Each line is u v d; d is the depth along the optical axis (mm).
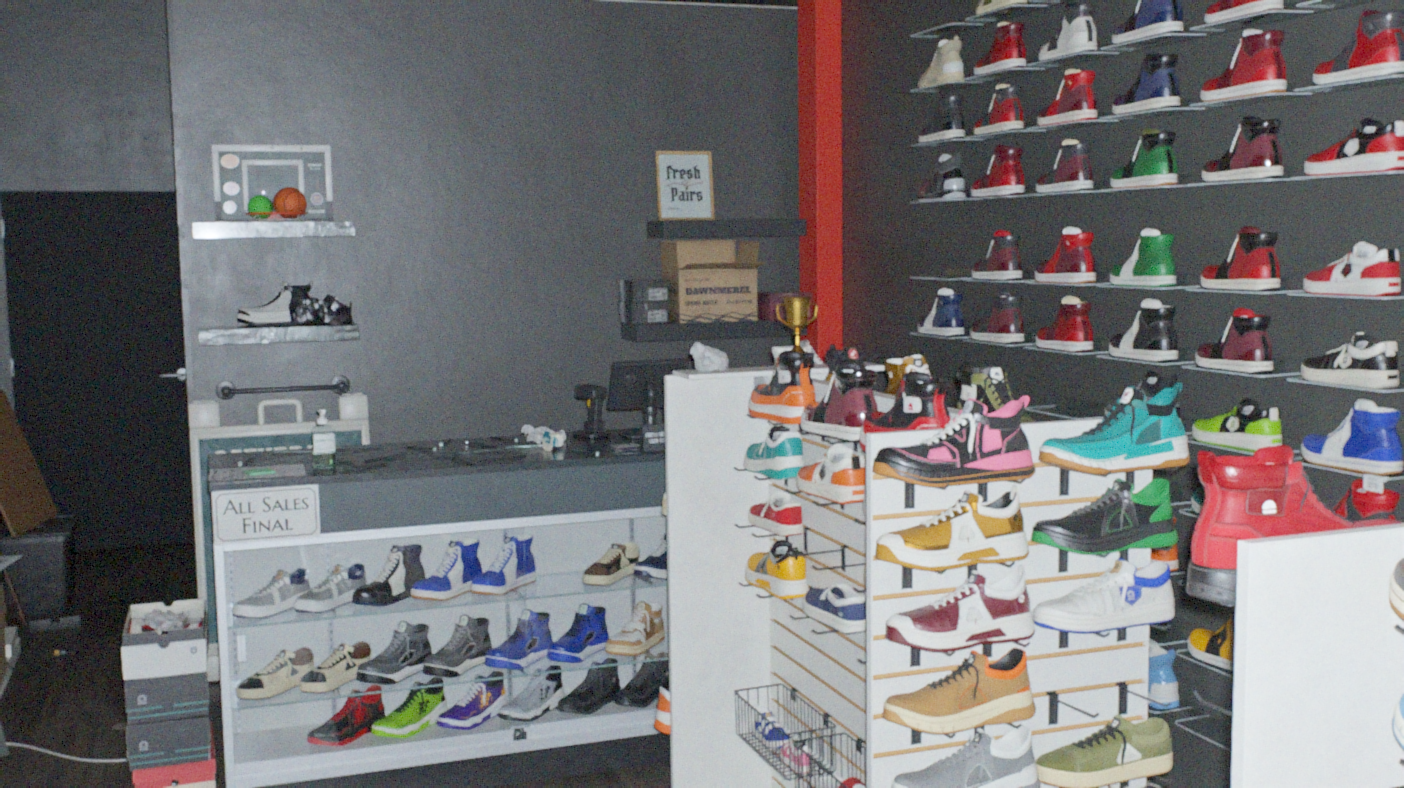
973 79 4830
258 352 5726
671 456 3773
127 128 7893
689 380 3769
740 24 6262
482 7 5887
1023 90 4735
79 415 7954
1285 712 1672
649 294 6000
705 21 6208
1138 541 2657
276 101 5656
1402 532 1706
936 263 5358
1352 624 1694
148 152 7940
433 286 5931
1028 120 4715
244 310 5577
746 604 3885
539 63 5987
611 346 6210
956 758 2627
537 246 6059
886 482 2599
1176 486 4057
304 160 5713
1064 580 2745
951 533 2536
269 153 5667
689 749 3872
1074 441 2617
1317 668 1682
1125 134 4224
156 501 8132
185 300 5615
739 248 6318
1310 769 1693
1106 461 2606
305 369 5793
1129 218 4225
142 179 7943
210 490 4084
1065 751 2715
